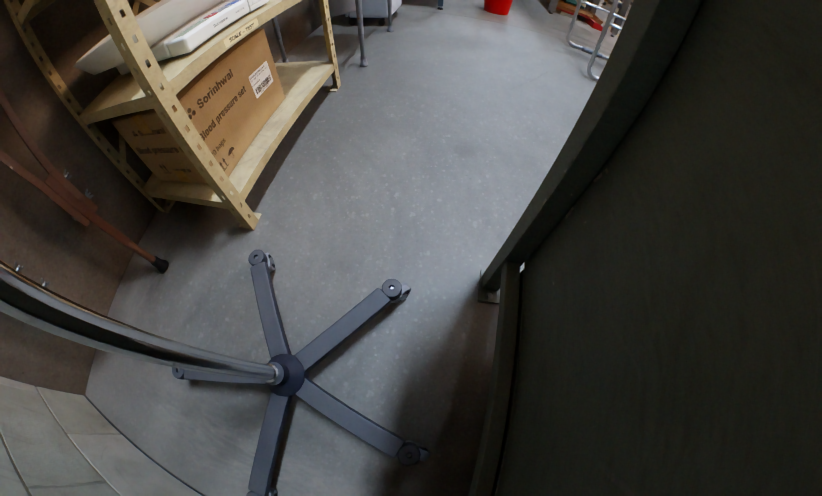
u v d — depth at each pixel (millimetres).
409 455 395
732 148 85
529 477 250
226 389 517
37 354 298
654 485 92
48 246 353
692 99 114
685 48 107
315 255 671
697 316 110
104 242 553
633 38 134
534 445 271
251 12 477
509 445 337
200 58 365
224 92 532
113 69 414
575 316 273
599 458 158
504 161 820
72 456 204
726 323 86
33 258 305
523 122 922
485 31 1386
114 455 318
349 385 536
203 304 607
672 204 147
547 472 221
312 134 879
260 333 581
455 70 1093
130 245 525
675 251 141
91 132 395
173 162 559
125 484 259
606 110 195
